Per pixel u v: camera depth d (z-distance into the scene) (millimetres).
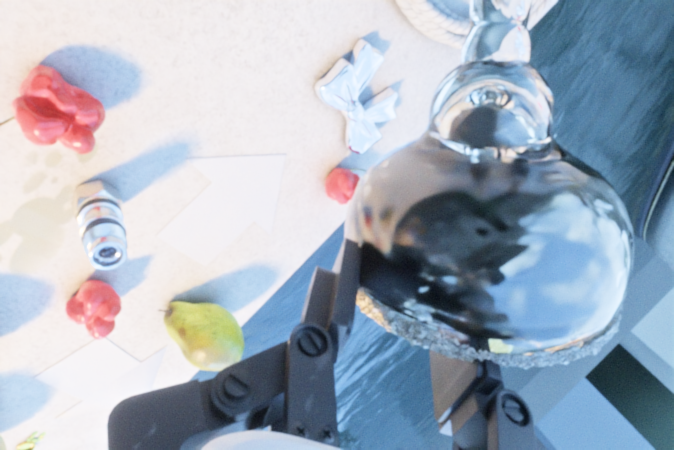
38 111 217
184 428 81
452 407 121
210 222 366
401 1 323
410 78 406
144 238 336
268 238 426
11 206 261
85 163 272
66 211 283
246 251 419
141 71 259
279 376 95
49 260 299
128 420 78
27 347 333
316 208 442
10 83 222
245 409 86
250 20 279
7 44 211
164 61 263
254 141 343
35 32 216
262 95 321
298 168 391
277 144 359
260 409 90
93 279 331
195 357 377
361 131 389
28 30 213
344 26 326
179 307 389
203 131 310
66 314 316
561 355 113
